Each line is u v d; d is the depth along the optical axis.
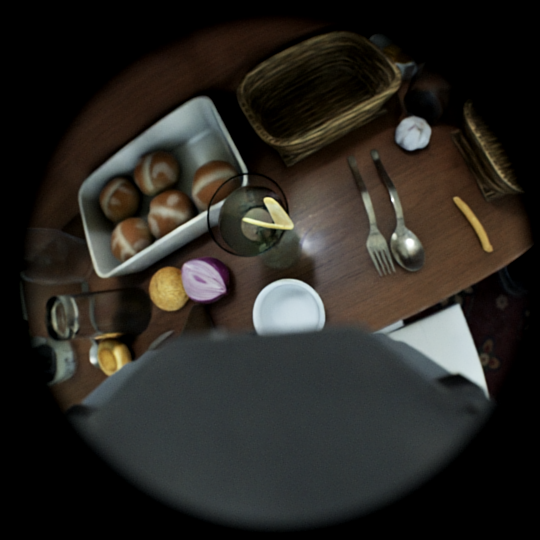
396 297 0.323
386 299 0.326
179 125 0.363
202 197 0.333
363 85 0.345
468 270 0.305
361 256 0.337
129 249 0.359
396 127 0.339
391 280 0.326
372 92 0.334
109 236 0.397
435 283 0.314
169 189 0.378
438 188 0.321
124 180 0.380
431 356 0.456
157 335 0.393
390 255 0.329
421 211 0.324
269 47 0.313
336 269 0.342
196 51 0.274
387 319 0.323
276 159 0.373
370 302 0.330
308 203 0.358
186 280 0.332
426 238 0.320
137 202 0.390
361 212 0.341
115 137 0.342
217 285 0.335
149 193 0.374
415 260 0.309
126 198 0.373
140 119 0.337
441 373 0.062
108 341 0.372
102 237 0.381
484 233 0.294
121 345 0.373
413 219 0.325
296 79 0.351
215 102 0.373
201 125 0.381
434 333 0.458
